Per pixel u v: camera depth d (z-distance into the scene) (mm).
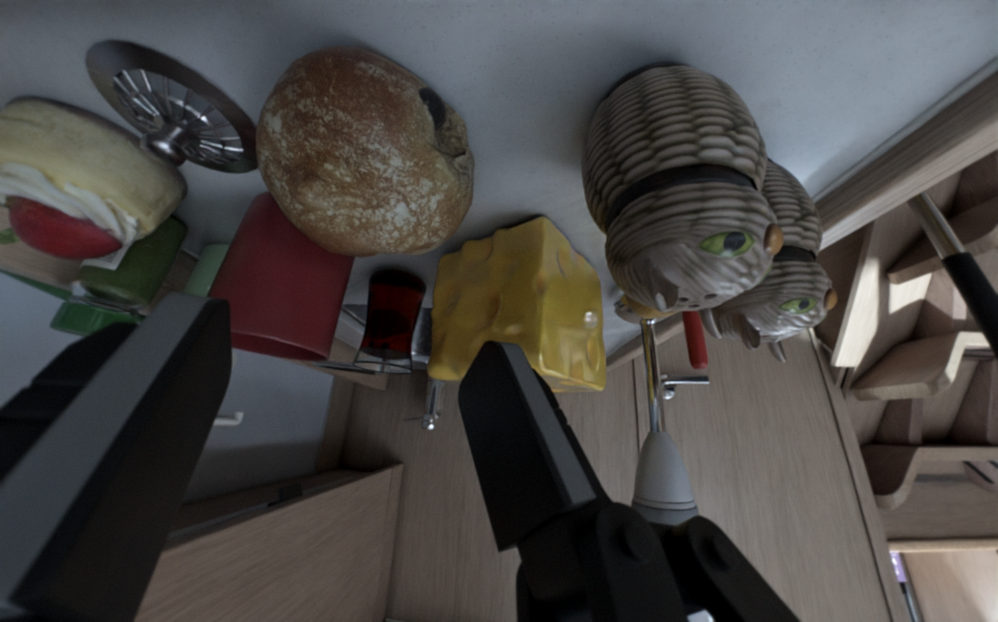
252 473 454
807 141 126
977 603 822
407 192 112
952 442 750
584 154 114
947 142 102
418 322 725
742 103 86
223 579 229
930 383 567
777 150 133
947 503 791
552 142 143
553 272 185
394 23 97
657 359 256
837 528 635
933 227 515
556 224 205
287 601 305
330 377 691
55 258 172
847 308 712
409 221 121
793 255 110
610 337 445
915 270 603
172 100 115
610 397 777
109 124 130
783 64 99
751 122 83
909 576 1000
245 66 110
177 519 296
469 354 182
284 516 308
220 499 377
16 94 117
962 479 795
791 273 106
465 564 634
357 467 717
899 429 716
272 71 112
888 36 86
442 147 125
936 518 777
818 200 157
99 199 131
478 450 63
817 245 115
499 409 59
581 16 93
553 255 190
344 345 575
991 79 90
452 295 218
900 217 644
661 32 95
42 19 91
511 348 66
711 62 102
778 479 684
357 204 108
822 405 750
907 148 115
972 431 712
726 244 72
